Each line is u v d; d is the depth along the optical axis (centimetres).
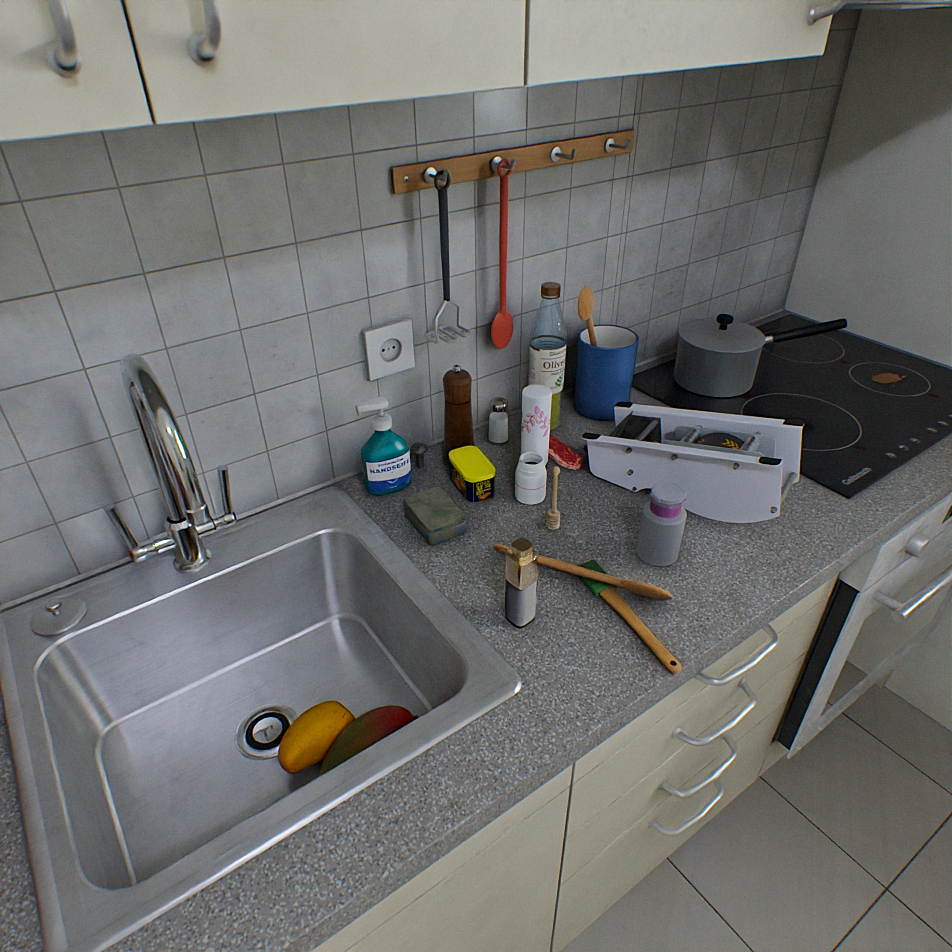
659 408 116.2
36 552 93.0
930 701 180.0
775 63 131.3
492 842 85.6
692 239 141.5
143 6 46.9
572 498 111.9
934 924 141.8
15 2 43.2
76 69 46.1
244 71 52.3
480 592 94.8
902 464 117.8
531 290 122.5
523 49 64.7
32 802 70.7
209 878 64.4
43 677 86.2
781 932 141.1
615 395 128.4
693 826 139.5
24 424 84.7
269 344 98.4
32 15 43.9
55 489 90.6
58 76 46.1
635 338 127.4
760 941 139.8
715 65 79.6
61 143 73.8
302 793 71.2
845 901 145.6
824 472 115.7
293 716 98.7
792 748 140.3
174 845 84.2
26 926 61.7
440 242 102.5
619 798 105.0
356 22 55.2
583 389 129.8
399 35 57.6
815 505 109.4
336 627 112.6
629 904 145.9
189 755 94.1
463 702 80.0
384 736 83.8
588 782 94.4
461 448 115.6
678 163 128.9
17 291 77.8
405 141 95.9
